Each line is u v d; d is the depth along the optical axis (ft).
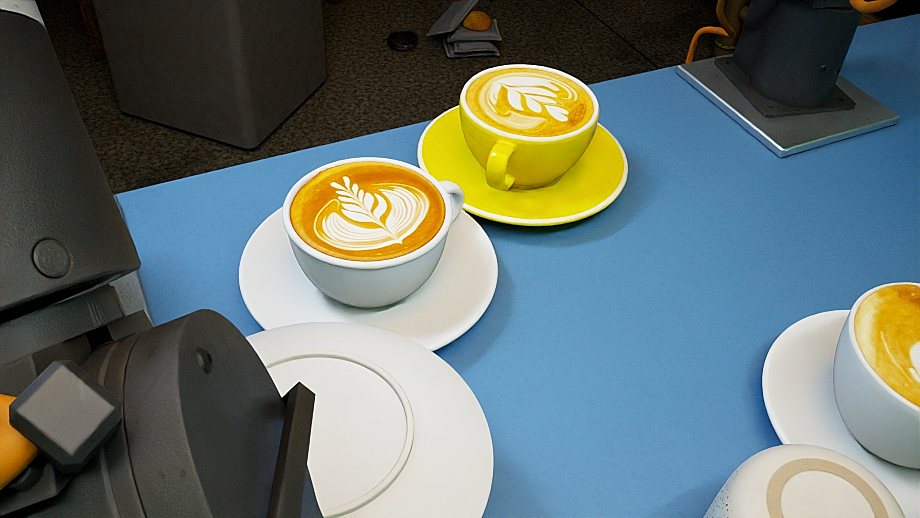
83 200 0.432
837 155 2.088
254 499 0.436
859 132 2.150
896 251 1.825
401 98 6.471
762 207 1.911
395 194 1.542
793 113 2.154
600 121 2.130
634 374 1.525
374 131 6.125
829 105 2.185
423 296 1.603
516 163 1.735
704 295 1.687
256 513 0.431
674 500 1.336
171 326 0.439
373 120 6.229
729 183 1.970
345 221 1.478
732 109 2.166
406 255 1.425
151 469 0.379
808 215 1.900
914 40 2.599
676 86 2.283
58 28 7.002
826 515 1.083
